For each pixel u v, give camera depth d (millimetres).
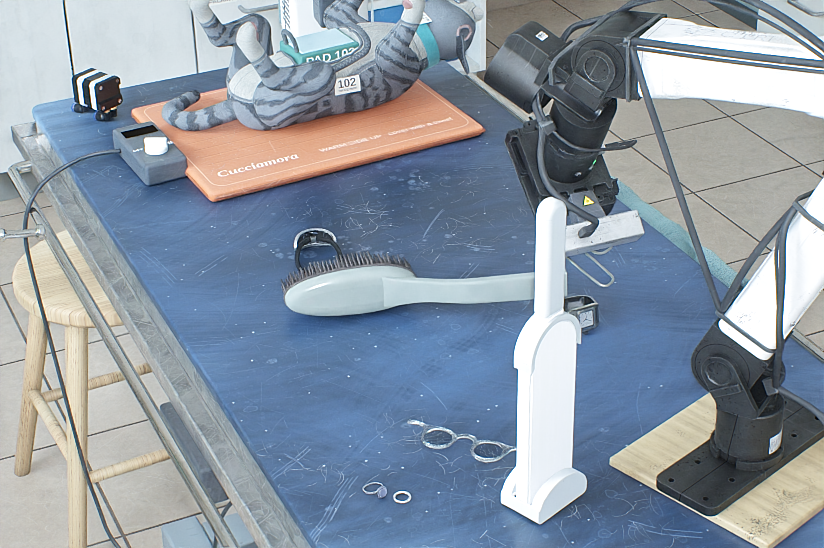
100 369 3170
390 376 1765
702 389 1732
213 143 2226
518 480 1543
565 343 1498
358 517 1562
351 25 2283
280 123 2201
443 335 1832
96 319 1960
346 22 2324
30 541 2733
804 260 1454
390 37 2218
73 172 2198
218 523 1626
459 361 1787
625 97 1464
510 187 2133
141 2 3620
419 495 1589
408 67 2251
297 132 2250
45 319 2270
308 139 2230
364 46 2251
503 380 1754
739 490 1553
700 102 4153
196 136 2246
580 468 1620
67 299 2522
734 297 1539
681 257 1969
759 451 1573
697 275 1932
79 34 3593
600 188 1604
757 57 1354
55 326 3307
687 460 1594
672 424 1663
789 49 1381
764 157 3883
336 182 2155
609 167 3855
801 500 1554
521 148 1611
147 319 1985
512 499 1556
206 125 2232
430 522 1554
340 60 2240
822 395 1718
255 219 2073
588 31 1509
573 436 1666
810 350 1875
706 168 3840
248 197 2124
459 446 1655
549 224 1415
